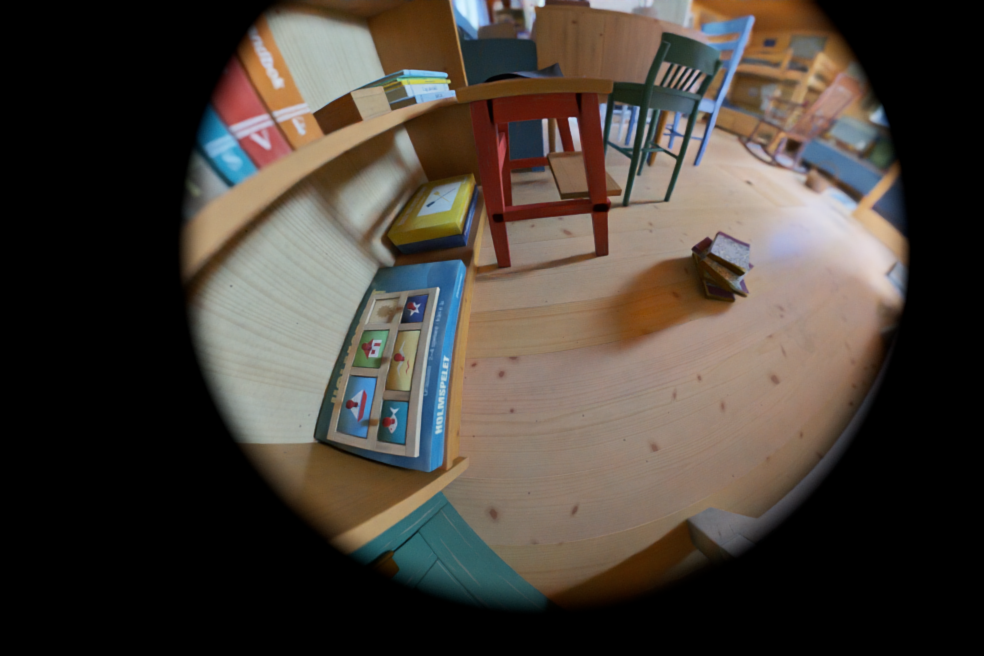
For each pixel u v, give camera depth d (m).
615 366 0.338
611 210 0.708
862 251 0.419
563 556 0.114
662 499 0.158
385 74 0.376
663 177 0.920
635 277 0.488
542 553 0.118
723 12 1.497
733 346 0.320
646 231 0.616
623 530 0.135
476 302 0.460
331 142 0.104
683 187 0.843
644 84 0.420
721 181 0.917
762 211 0.694
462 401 0.299
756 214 0.676
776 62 1.540
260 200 0.055
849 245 0.466
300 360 0.167
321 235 0.248
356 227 0.338
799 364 0.240
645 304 0.430
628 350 0.358
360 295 0.330
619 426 0.259
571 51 0.522
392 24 0.283
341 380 0.202
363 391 0.199
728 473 0.156
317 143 0.091
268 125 0.057
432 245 0.468
